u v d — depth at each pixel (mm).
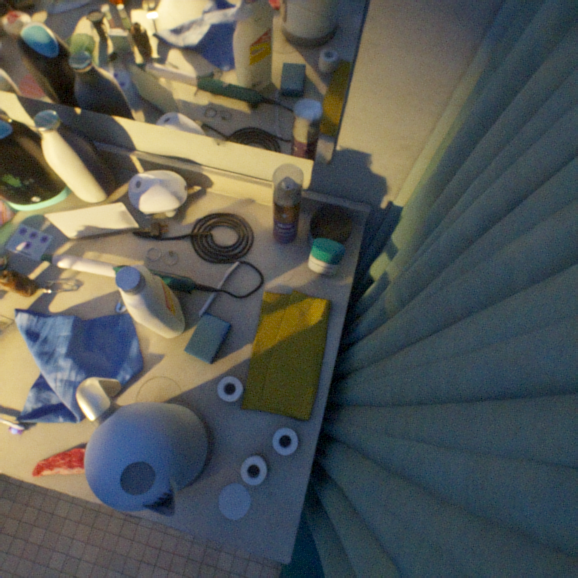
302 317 783
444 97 517
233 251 839
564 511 151
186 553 1399
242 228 856
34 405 736
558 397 182
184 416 609
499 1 394
